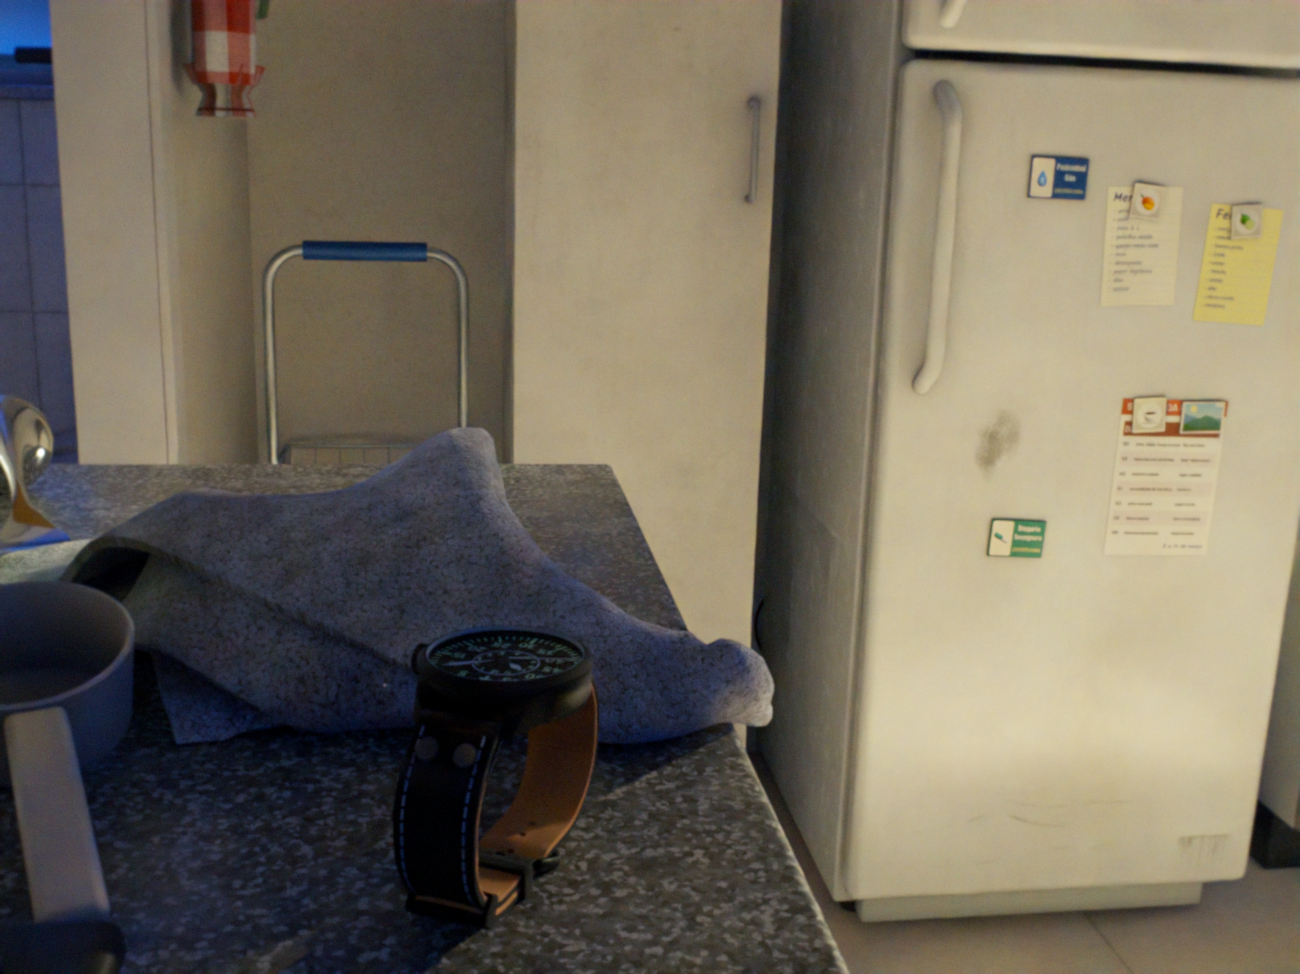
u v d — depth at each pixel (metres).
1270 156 1.723
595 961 0.307
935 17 1.626
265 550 0.437
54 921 0.304
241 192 2.131
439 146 2.231
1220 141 1.710
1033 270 1.718
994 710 1.861
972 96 1.655
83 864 0.318
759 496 2.449
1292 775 2.105
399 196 2.242
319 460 2.329
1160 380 1.777
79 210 1.513
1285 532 1.855
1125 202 1.712
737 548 2.030
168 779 0.387
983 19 1.634
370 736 0.420
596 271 1.903
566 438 1.955
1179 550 1.839
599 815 0.375
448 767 0.303
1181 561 1.844
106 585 0.524
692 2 1.833
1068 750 1.891
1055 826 1.918
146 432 1.582
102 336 1.549
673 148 1.877
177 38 1.644
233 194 2.056
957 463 1.767
